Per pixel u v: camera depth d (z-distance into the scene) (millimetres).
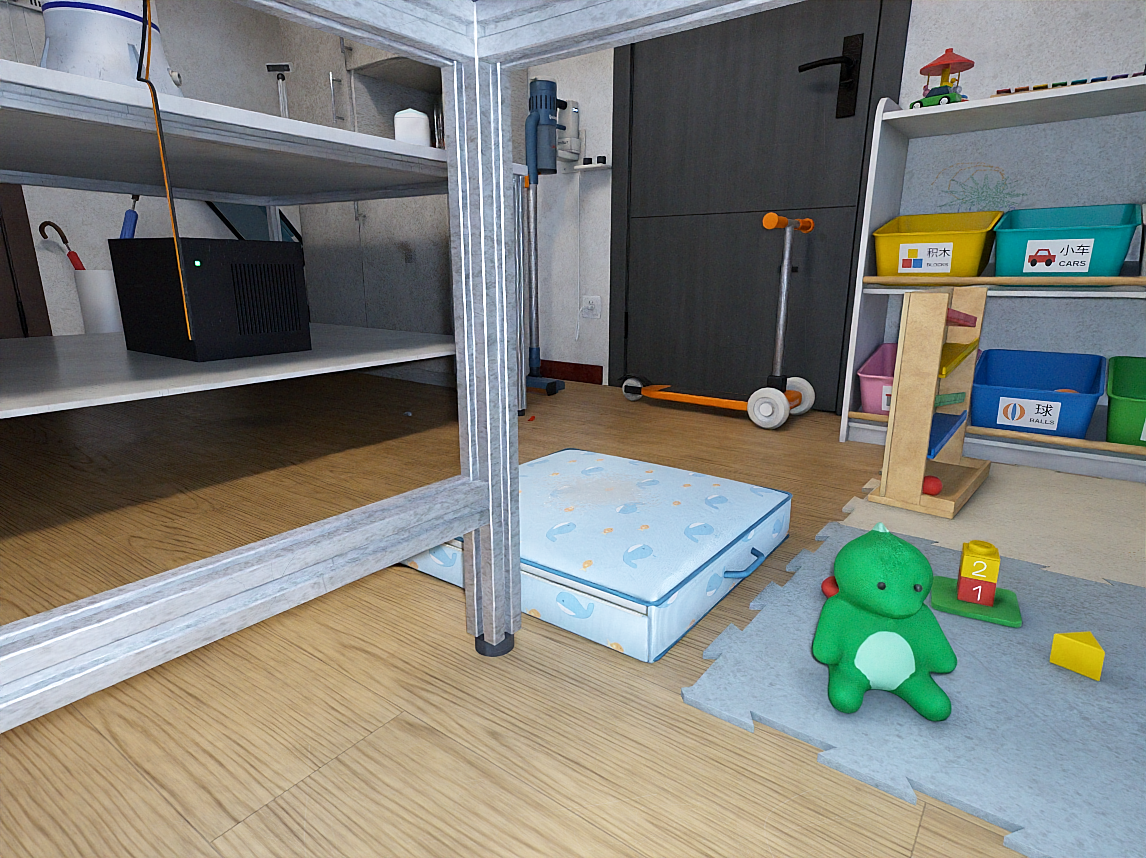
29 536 1152
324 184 2154
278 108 3278
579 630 827
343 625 864
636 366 2484
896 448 1241
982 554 879
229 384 1332
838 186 1953
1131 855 533
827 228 1992
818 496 1346
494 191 687
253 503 1302
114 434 1822
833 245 1991
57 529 1181
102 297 2623
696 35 2118
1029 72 1656
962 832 560
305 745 653
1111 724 678
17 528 1186
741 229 2147
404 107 2670
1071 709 698
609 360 2537
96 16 1086
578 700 716
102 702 721
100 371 1434
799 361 2116
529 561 866
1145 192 1575
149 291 1639
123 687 745
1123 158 1586
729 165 2131
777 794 594
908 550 680
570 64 2407
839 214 1965
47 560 1060
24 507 1286
